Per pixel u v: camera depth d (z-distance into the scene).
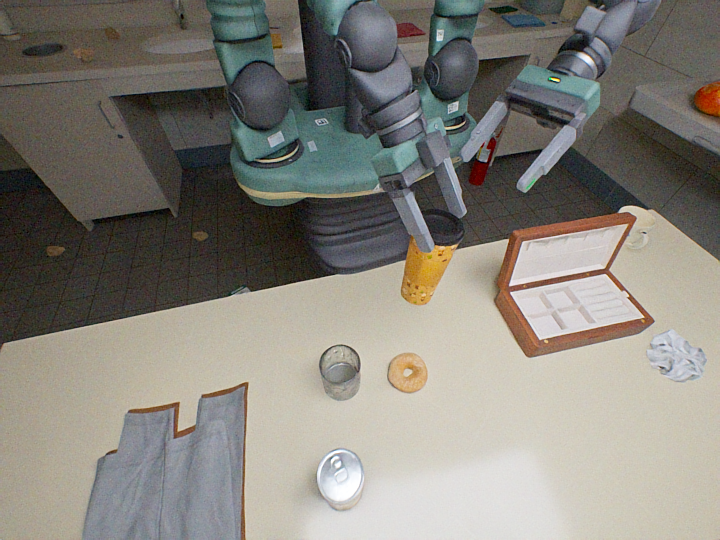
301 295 0.858
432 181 2.403
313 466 0.616
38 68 1.450
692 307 0.845
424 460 0.624
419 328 0.800
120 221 2.111
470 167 2.517
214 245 1.987
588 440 0.649
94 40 1.677
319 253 0.904
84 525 0.535
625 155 2.067
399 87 0.401
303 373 0.728
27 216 2.133
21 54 1.538
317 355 0.754
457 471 0.613
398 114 0.408
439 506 0.580
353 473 0.519
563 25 1.893
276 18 1.948
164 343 0.771
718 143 1.195
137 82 1.538
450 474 0.610
